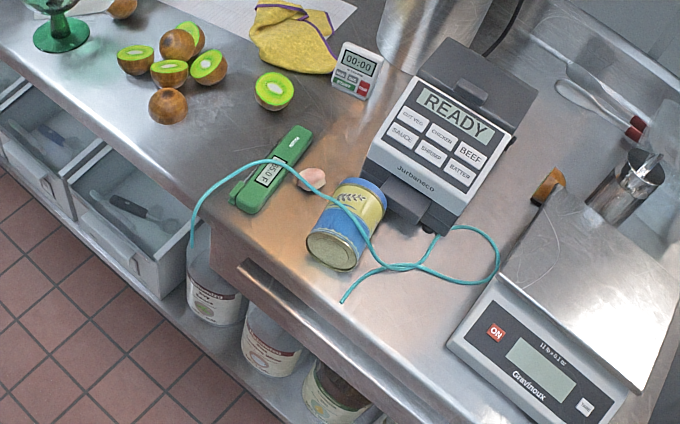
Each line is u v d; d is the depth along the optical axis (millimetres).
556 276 607
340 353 710
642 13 801
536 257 617
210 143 770
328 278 686
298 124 799
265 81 783
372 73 796
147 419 1478
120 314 1610
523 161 808
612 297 600
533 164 807
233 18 904
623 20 835
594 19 862
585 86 906
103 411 1478
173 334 1595
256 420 1499
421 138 661
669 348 678
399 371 654
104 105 791
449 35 787
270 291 742
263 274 753
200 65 803
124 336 1581
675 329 693
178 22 890
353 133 800
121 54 797
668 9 762
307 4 940
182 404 1504
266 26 892
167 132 774
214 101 808
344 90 836
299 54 855
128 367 1540
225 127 786
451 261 712
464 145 642
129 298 1635
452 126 648
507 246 731
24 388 1487
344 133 799
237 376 1275
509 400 629
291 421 1231
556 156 821
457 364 646
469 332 622
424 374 637
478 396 629
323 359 837
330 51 877
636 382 552
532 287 597
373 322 663
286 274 692
